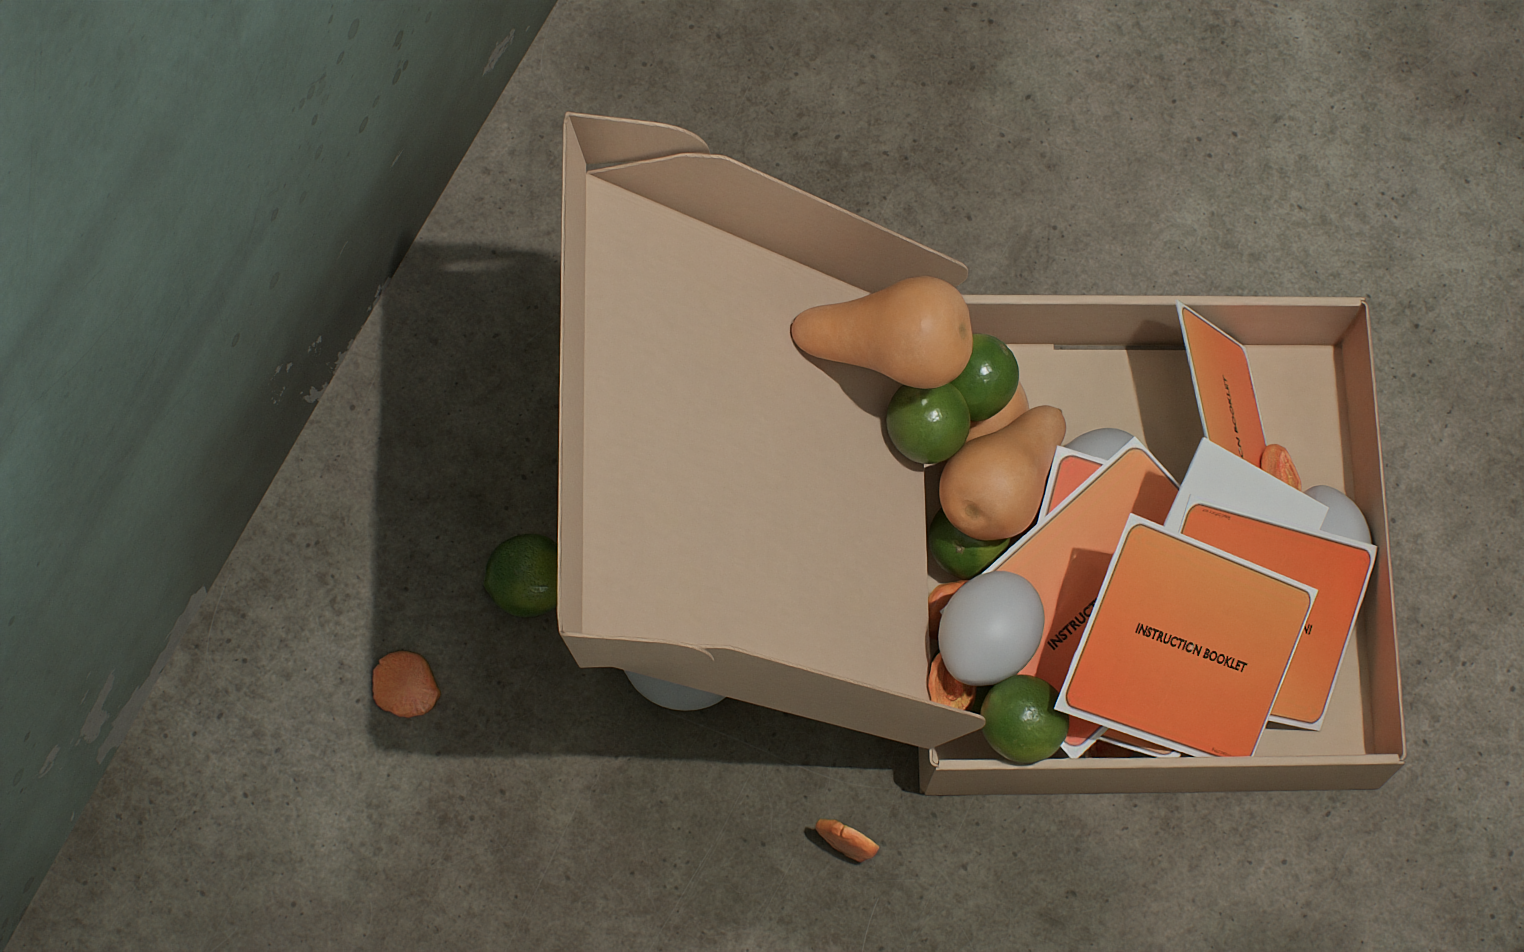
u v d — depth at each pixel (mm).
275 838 1835
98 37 1308
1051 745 1767
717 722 1872
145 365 1574
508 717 1868
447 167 1973
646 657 1561
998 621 1762
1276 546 1819
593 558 1607
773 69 2031
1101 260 1991
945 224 1996
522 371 1948
